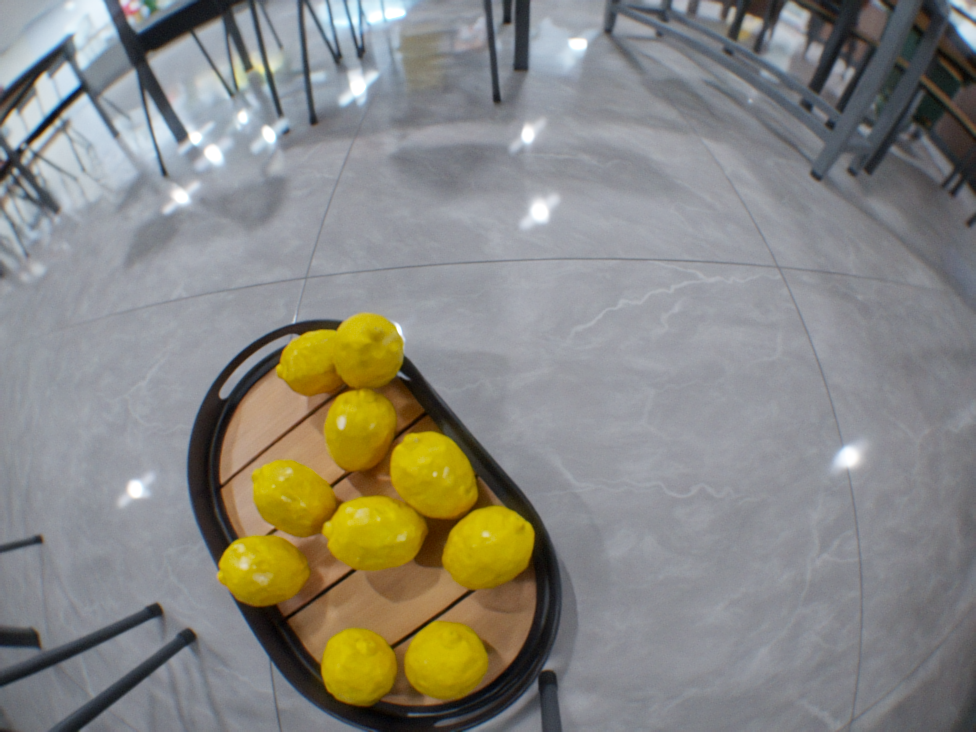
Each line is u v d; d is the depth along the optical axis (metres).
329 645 0.253
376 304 0.496
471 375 0.451
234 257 0.549
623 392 0.440
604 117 0.714
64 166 1.137
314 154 0.671
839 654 0.269
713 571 0.346
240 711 0.258
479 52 0.908
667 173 0.626
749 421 0.420
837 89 1.190
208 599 0.322
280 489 0.294
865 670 0.244
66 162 1.169
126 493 0.370
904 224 0.646
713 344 0.467
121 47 2.263
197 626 0.304
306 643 0.299
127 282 0.548
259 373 0.430
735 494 0.382
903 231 0.629
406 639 0.323
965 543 0.284
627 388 0.442
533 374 0.451
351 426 0.321
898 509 0.346
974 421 0.387
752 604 0.323
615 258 0.528
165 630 0.292
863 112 0.444
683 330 0.476
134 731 0.187
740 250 0.544
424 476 0.303
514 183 0.600
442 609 0.339
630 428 0.421
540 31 1.027
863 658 0.255
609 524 0.376
